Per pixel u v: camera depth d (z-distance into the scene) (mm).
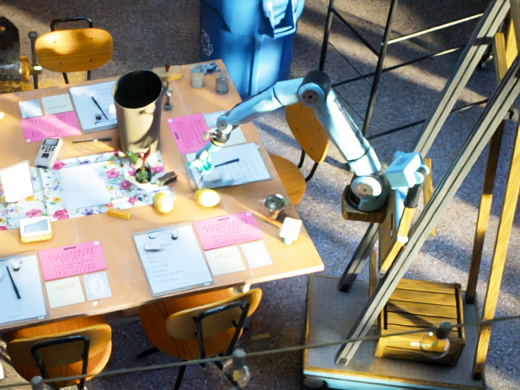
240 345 3892
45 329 3434
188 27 5536
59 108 3817
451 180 2728
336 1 5669
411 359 3593
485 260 4178
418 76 5128
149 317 3448
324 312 3780
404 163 2742
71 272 3186
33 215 3388
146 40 5457
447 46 5308
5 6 5750
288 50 4727
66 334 2968
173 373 3804
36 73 4864
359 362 3603
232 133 3672
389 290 3182
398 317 3552
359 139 3026
